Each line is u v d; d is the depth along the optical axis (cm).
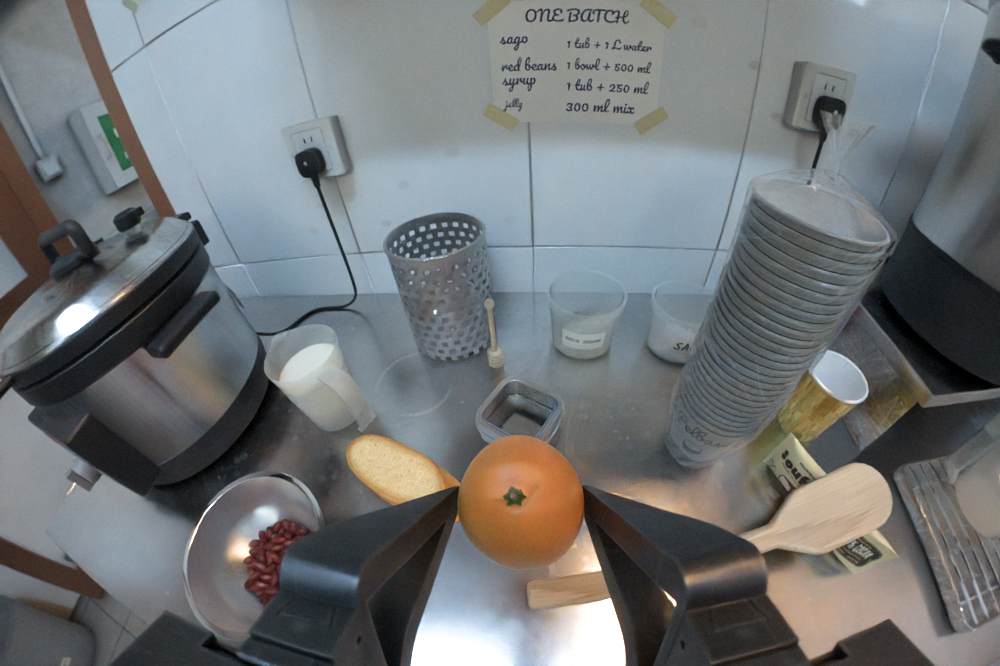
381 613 7.8
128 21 28.4
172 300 28.7
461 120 40.9
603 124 38.9
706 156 39.0
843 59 25.2
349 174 47.5
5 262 55.5
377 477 33.6
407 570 9.3
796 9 23.5
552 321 44.9
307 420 42.1
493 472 10.8
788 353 18.3
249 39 33.3
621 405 39.7
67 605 64.4
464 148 43.5
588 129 39.6
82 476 22.2
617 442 36.1
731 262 19.7
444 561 28.5
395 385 45.6
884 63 23.3
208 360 33.9
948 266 19.3
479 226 43.3
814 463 24.5
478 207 49.4
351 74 37.3
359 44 34.5
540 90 37.0
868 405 28.5
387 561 6.9
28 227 63.1
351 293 64.4
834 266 13.7
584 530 29.5
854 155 32.8
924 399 20.6
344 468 36.6
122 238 28.2
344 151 44.1
